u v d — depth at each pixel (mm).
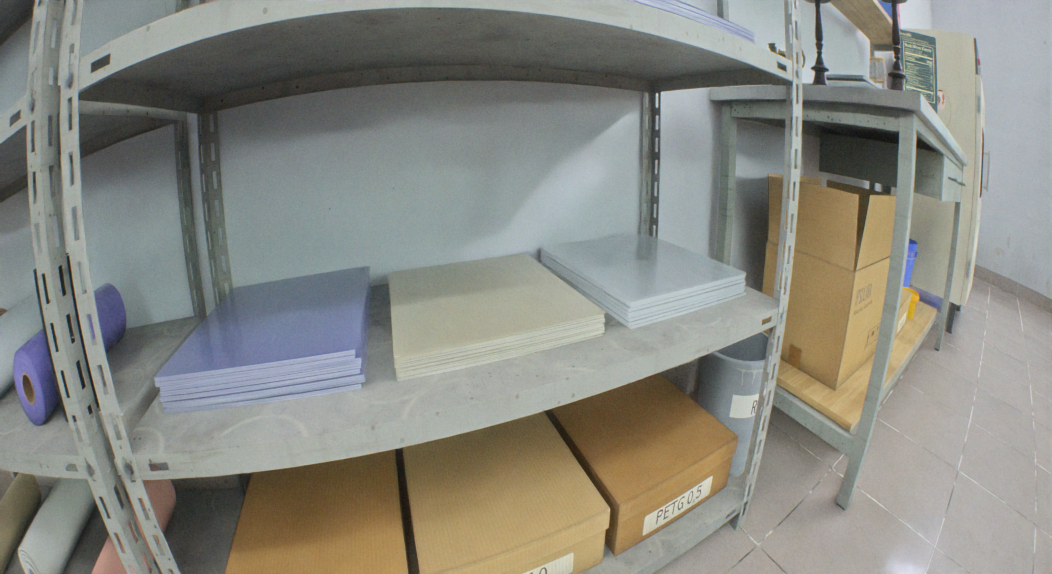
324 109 752
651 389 1016
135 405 384
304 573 511
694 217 1224
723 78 802
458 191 911
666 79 989
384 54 656
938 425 910
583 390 528
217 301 719
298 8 306
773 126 1240
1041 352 952
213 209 672
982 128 1204
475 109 888
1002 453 627
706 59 709
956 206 1198
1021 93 1462
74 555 369
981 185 1401
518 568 620
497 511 676
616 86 1005
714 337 622
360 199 824
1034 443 537
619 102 1033
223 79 534
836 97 723
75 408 237
